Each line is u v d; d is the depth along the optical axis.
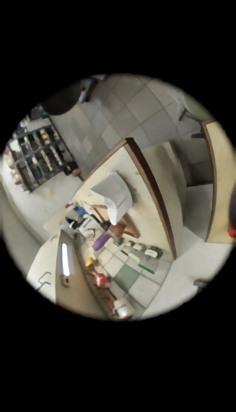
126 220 0.306
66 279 0.270
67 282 0.256
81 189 0.500
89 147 1.480
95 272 0.479
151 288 0.249
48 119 1.474
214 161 0.120
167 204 0.248
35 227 1.614
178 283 0.205
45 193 1.945
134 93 0.449
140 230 0.327
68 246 0.823
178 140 0.580
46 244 0.841
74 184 2.602
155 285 0.254
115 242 0.546
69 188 2.481
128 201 0.218
